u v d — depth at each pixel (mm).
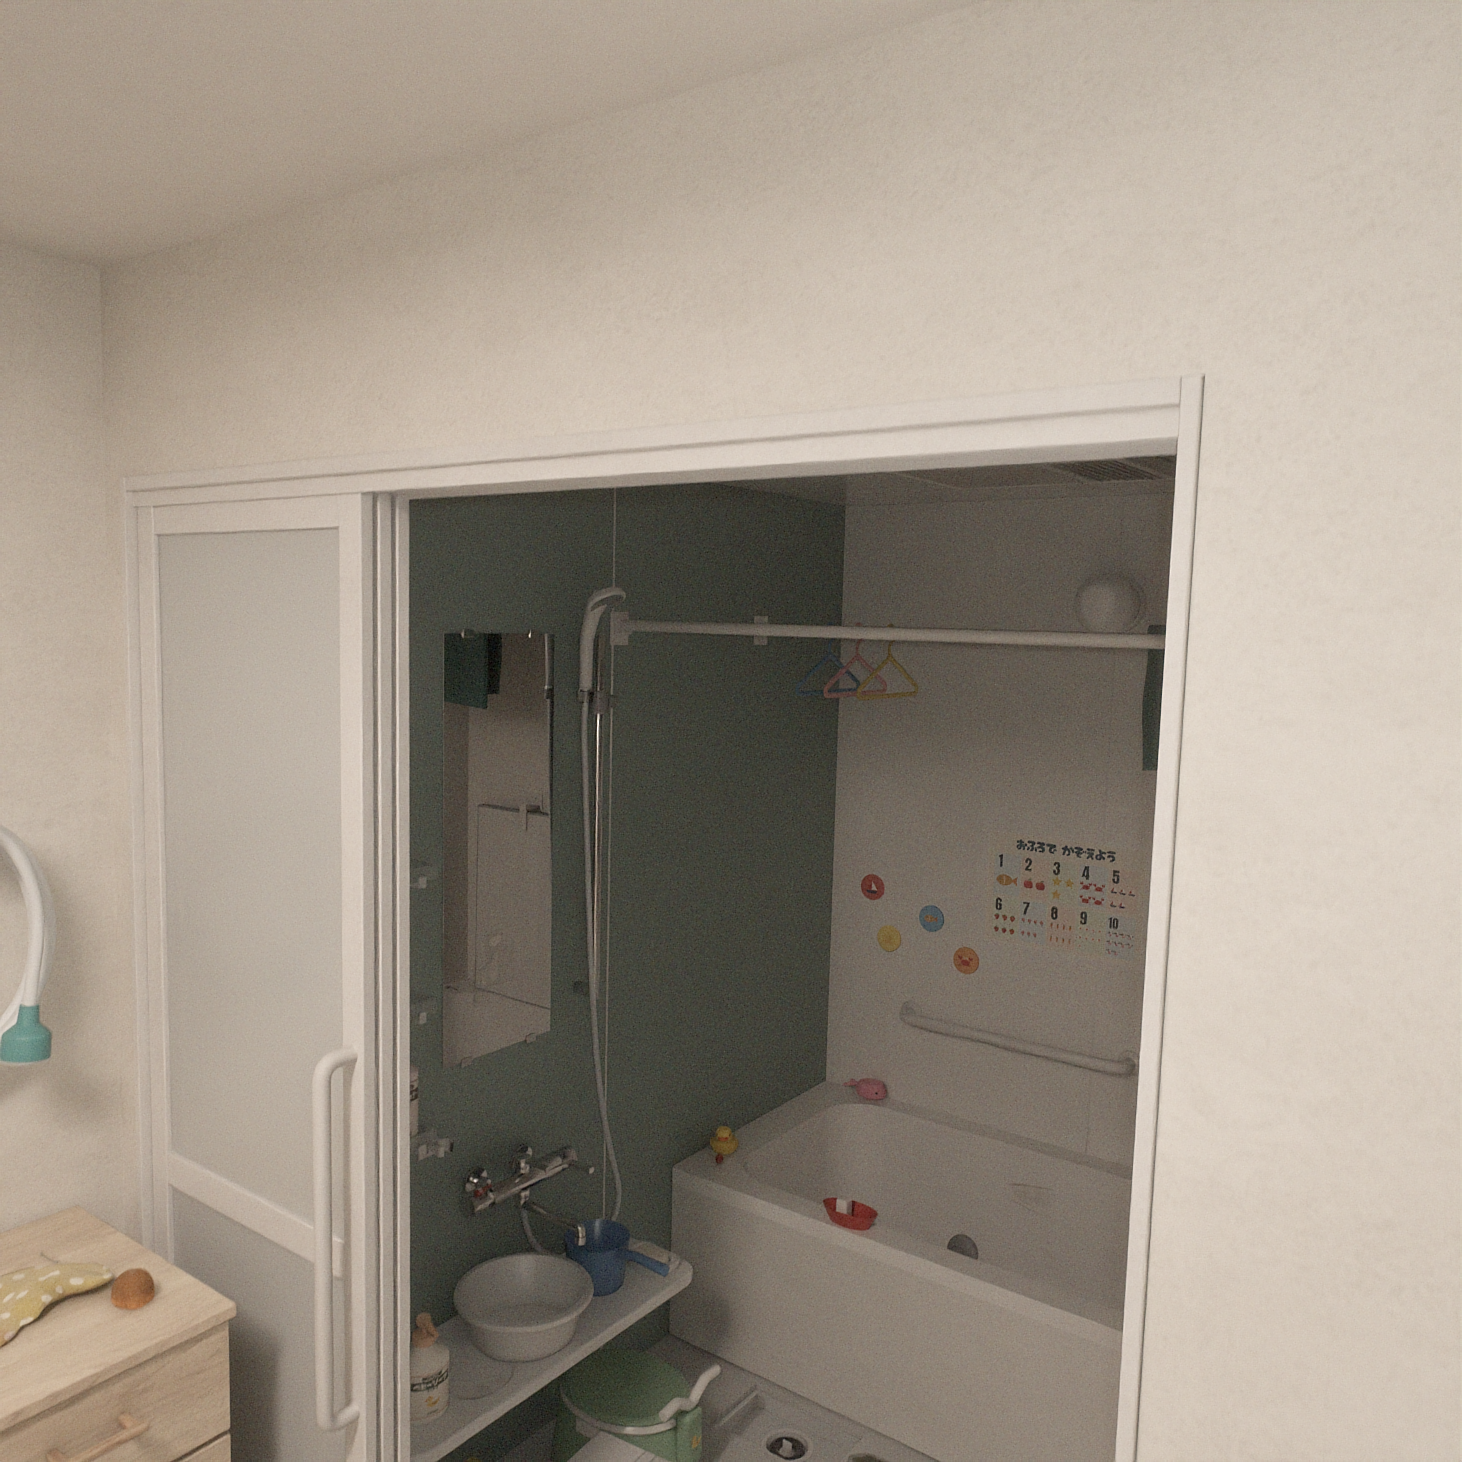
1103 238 894
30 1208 1762
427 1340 2112
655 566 2787
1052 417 931
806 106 1034
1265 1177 870
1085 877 3106
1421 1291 815
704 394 1118
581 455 1220
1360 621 810
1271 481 837
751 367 1085
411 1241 2352
